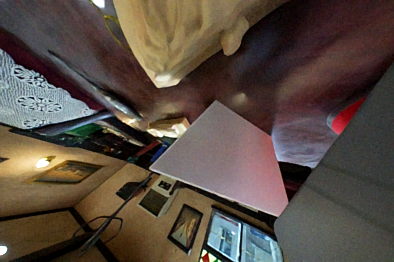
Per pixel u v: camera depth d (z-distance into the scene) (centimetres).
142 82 13.0
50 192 160.2
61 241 130.5
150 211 153.3
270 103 9.4
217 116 9.2
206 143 6.3
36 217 149.2
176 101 14.0
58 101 22.2
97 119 30.9
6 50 15.9
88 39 10.1
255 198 5.8
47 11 9.0
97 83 17.1
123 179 233.6
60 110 23.1
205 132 6.9
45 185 153.4
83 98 25.5
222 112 10.2
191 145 5.6
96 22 8.4
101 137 178.2
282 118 10.4
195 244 135.0
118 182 228.2
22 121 20.9
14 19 11.1
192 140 5.9
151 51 5.2
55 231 139.9
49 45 12.8
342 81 6.4
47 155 146.8
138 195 198.5
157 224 157.1
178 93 12.5
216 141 7.0
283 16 5.0
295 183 95.2
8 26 12.4
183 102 13.7
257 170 7.4
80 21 8.7
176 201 182.3
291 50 6.0
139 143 110.9
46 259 105.2
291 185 95.6
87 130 112.7
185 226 150.9
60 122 25.8
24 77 18.1
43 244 120.0
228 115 10.5
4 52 15.8
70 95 23.5
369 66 5.5
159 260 126.4
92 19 8.3
